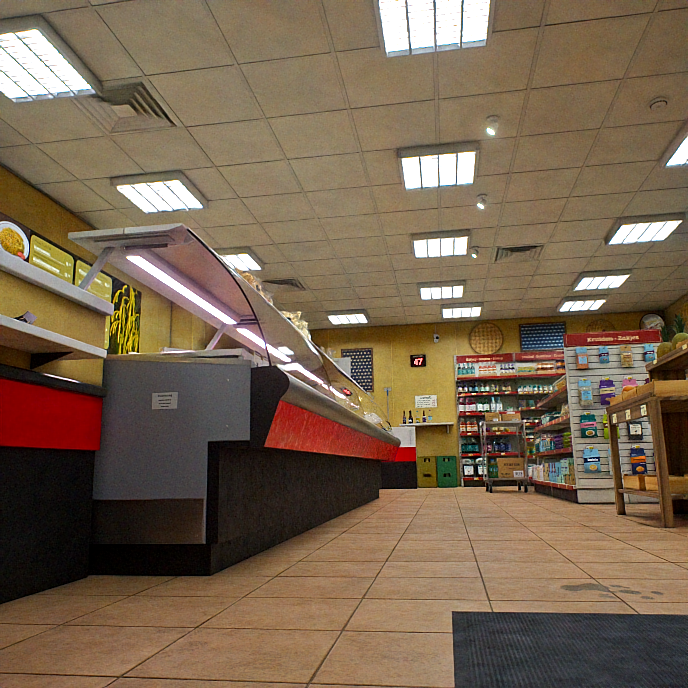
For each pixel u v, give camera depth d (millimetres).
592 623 1257
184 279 2667
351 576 1887
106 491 2033
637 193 5653
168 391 2065
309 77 3889
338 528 3410
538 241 6828
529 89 4053
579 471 5065
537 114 4352
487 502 5533
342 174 5181
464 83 3982
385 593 1622
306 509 3182
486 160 4993
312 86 3981
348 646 1147
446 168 4957
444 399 10302
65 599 1629
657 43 3639
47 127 4389
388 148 4775
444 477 9658
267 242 6695
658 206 5958
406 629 1258
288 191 5478
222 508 1999
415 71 3851
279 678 978
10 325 1424
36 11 3288
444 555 2293
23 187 5159
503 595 1567
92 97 4226
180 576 1951
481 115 4350
